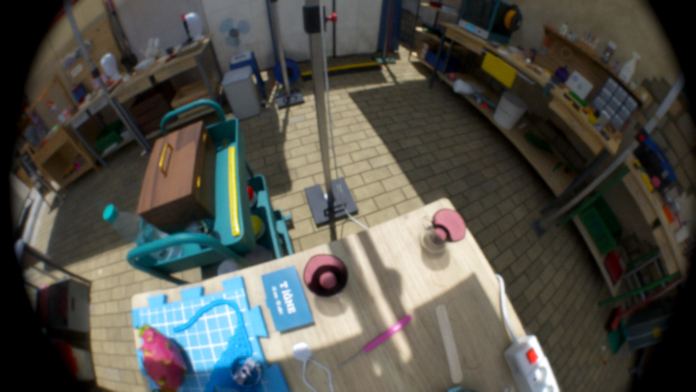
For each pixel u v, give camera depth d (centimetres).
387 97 199.2
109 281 76.1
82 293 56.3
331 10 180.8
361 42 224.7
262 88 184.6
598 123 76.1
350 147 155.1
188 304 26.4
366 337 27.7
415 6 254.1
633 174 53.1
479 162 153.4
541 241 113.0
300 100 184.2
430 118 182.1
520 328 26.5
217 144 57.6
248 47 181.0
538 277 98.2
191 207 37.1
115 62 95.2
